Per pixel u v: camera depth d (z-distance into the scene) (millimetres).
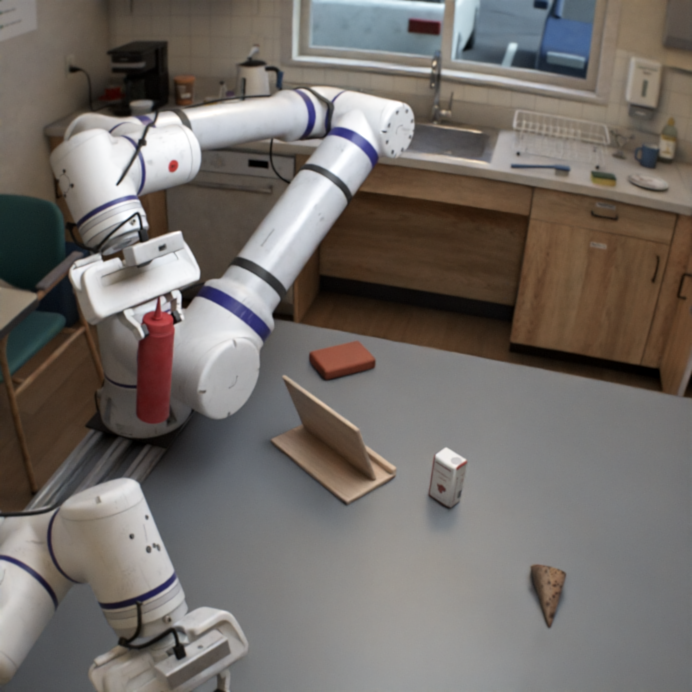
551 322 3182
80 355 3231
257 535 1398
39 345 2461
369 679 1144
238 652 909
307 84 3486
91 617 1205
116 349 1452
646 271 2950
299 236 1454
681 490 1533
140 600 806
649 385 3232
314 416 1540
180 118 1302
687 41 2852
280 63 3462
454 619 1252
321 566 1343
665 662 1164
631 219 2854
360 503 1482
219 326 1373
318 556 1362
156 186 1142
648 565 1355
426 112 3413
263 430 1655
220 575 1310
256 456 1583
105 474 1472
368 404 1749
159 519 1414
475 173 2889
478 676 1153
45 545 832
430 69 3356
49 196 3411
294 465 1566
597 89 3160
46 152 3302
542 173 2873
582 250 2978
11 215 2528
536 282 3104
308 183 1475
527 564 1360
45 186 3359
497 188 2934
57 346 3282
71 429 2812
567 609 1270
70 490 1460
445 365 1894
